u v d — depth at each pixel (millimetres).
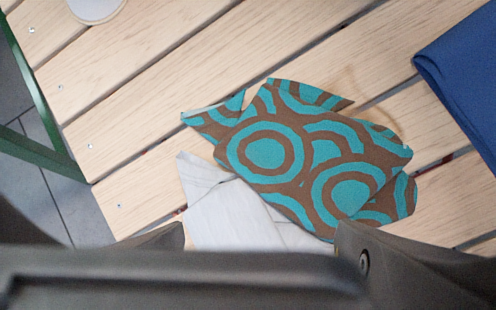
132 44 415
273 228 347
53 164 925
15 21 453
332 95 361
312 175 347
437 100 340
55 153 934
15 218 53
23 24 451
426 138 345
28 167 1264
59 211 1246
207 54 394
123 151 429
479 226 340
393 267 85
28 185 1271
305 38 366
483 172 336
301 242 346
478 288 57
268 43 376
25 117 1251
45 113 1024
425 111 344
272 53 376
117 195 436
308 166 350
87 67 433
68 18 434
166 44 405
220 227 367
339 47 359
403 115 349
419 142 347
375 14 348
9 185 1292
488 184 335
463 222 343
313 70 367
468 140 337
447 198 345
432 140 344
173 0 398
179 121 408
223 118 387
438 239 350
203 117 393
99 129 435
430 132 344
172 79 406
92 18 418
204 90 398
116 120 428
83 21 426
